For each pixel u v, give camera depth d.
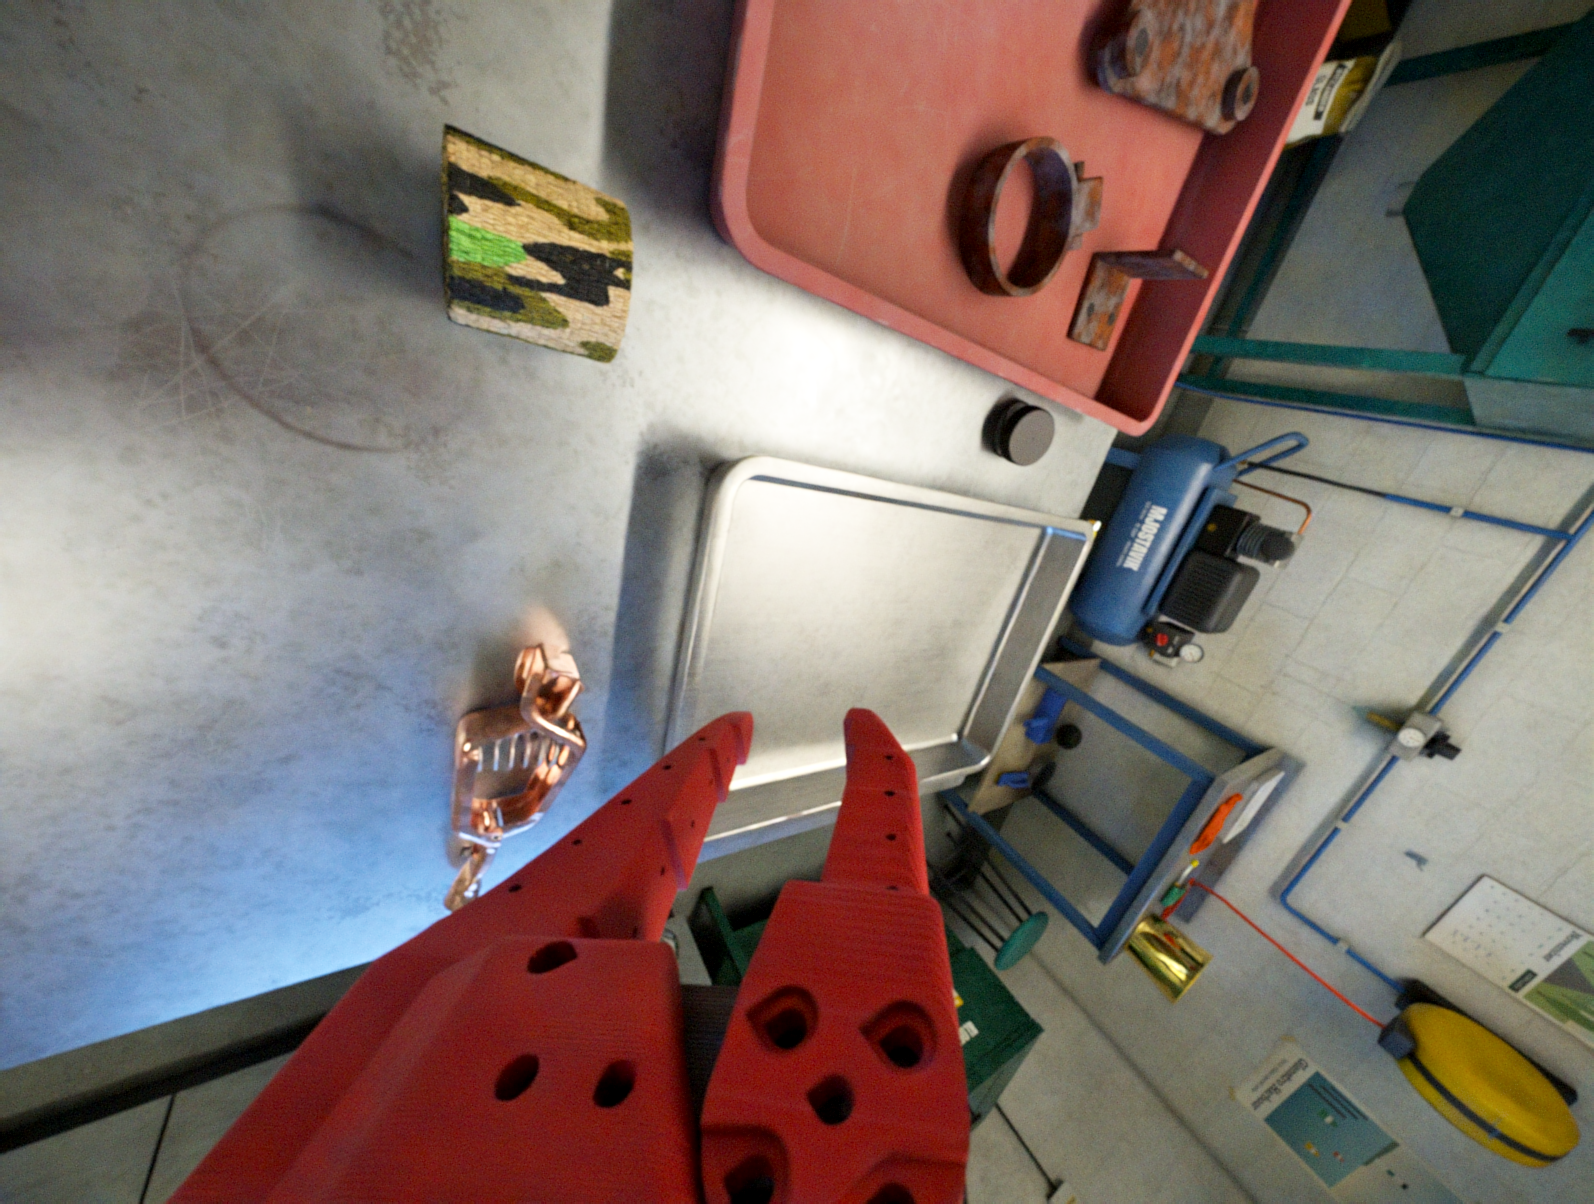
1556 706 1.386
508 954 0.052
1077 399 0.342
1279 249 1.760
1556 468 1.376
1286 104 0.330
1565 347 0.995
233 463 0.182
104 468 0.168
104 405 0.162
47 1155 0.949
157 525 0.179
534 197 0.159
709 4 0.195
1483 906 1.485
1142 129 0.323
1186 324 0.377
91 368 0.158
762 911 2.111
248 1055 1.190
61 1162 0.946
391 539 0.216
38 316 0.149
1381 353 1.206
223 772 0.221
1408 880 1.606
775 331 0.262
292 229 0.167
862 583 0.368
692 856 0.096
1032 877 2.009
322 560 0.207
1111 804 2.312
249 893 0.247
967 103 0.259
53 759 0.191
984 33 0.248
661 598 0.294
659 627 0.301
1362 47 1.638
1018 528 0.437
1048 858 2.560
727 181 0.186
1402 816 1.613
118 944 0.228
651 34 0.191
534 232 0.160
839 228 0.252
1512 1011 1.456
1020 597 0.483
